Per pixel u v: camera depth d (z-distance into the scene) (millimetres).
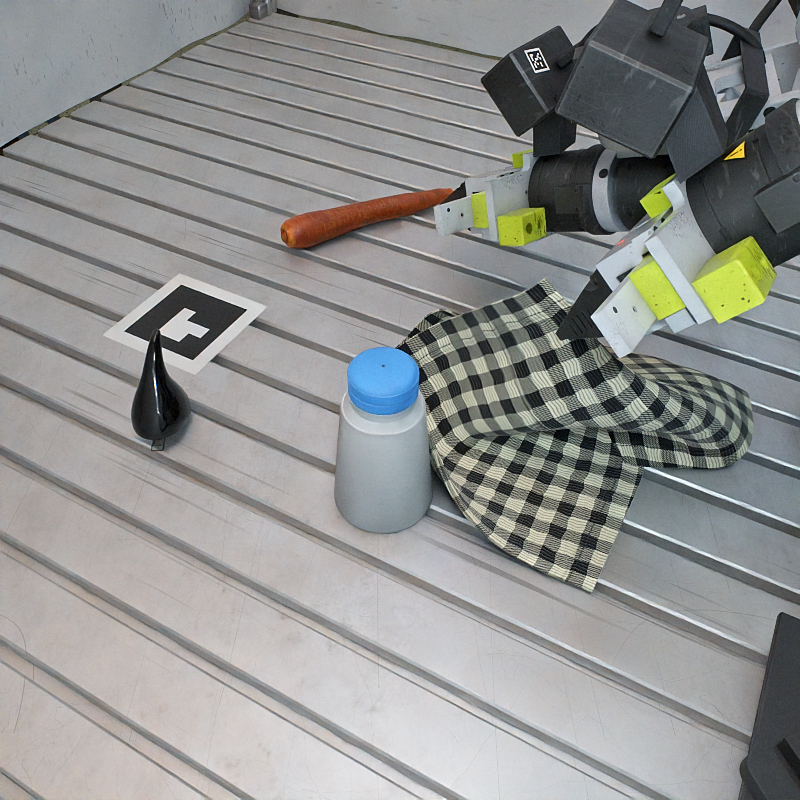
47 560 441
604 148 508
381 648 405
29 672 405
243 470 487
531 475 481
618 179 491
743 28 443
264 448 501
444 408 493
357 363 399
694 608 420
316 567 438
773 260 327
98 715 389
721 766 362
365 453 412
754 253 300
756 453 501
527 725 377
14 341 574
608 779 369
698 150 319
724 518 463
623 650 403
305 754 365
